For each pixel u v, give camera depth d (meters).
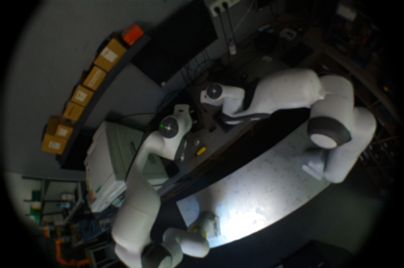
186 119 0.512
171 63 0.736
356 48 0.499
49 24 0.256
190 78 0.947
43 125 0.512
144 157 0.431
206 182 1.710
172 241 0.416
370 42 0.420
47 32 0.271
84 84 0.441
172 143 0.426
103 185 0.540
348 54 0.548
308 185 0.602
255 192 0.732
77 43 0.405
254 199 0.720
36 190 0.714
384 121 0.456
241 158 1.616
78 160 0.801
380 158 0.600
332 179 0.326
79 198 0.984
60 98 0.513
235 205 0.756
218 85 0.496
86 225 1.314
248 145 1.627
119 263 1.838
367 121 0.160
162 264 0.220
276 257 1.018
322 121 0.207
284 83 0.262
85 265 2.045
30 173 0.582
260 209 0.684
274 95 0.298
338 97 0.189
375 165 0.655
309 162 0.577
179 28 0.586
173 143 0.428
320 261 0.568
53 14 0.241
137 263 0.208
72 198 1.032
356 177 0.884
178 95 1.093
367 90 0.574
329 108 0.200
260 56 0.877
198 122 0.807
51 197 0.935
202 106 0.959
